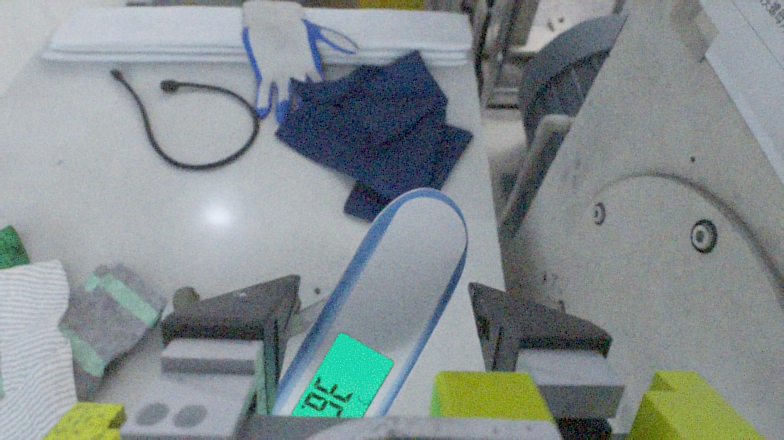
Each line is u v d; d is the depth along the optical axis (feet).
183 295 1.230
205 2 2.618
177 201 1.500
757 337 0.577
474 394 0.286
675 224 0.756
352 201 1.471
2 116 1.708
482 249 1.426
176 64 1.904
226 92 1.788
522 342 0.369
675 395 0.325
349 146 1.611
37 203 1.480
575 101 3.017
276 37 1.800
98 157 1.600
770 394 0.552
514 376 0.307
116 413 0.329
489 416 0.268
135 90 1.806
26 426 1.033
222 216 1.470
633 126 0.931
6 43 3.818
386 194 1.456
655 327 0.807
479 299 0.505
